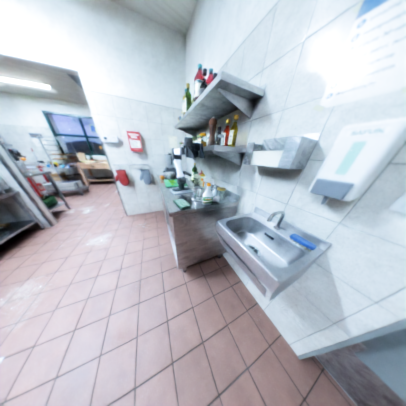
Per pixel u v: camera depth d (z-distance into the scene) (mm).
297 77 457
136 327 731
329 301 475
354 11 308
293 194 544
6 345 605
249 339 706
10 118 2912
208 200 798
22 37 919
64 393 492
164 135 1757
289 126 514
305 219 514
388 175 310
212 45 914
